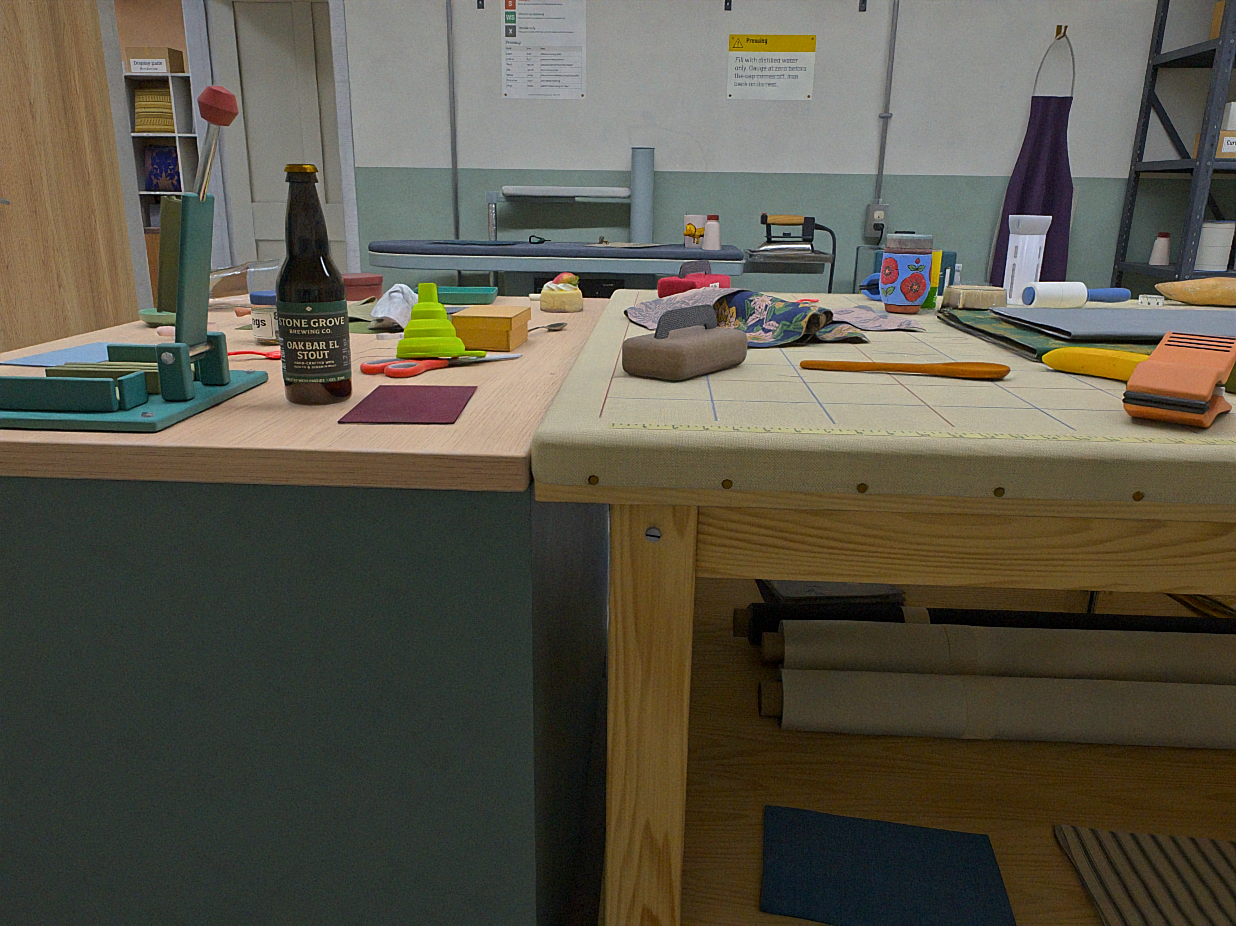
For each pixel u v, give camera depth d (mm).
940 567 858
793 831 1160
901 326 1361
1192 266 2899
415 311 1131
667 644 874
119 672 867
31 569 841
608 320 1424
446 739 870
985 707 1333
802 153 3309
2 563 840
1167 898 1056
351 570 824
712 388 933
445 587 824
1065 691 1343
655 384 949
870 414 832
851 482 752
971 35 3170
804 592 1800
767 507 767
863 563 861
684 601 860
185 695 871
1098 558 848
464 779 882
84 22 3216
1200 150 2818
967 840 1150
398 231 3462
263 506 811
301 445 777
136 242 3646
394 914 933
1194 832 1182
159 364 865
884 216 3309
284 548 822
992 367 1013
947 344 1241
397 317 1366
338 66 3292
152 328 1408
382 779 887
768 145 3307
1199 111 3202
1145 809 1226
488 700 856
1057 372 1050
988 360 1122
